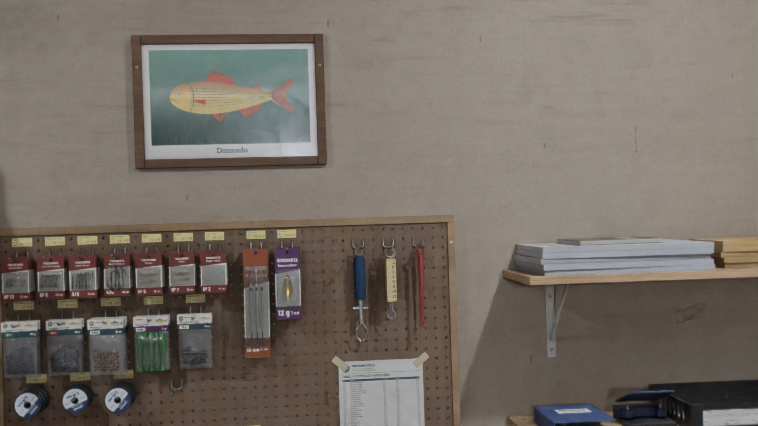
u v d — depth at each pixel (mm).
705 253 2061
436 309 2243
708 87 2334
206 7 2214
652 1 2321
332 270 2219
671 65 2325
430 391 2241
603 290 2306
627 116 2314
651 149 2320
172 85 2198
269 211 2227
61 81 2181
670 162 2324
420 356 2237
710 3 2336
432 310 2242
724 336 2336
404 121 2260
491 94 2281
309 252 2214
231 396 2195
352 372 2221
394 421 2230
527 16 2290
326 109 2241
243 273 2149
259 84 2218
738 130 2342
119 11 2195
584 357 2301
